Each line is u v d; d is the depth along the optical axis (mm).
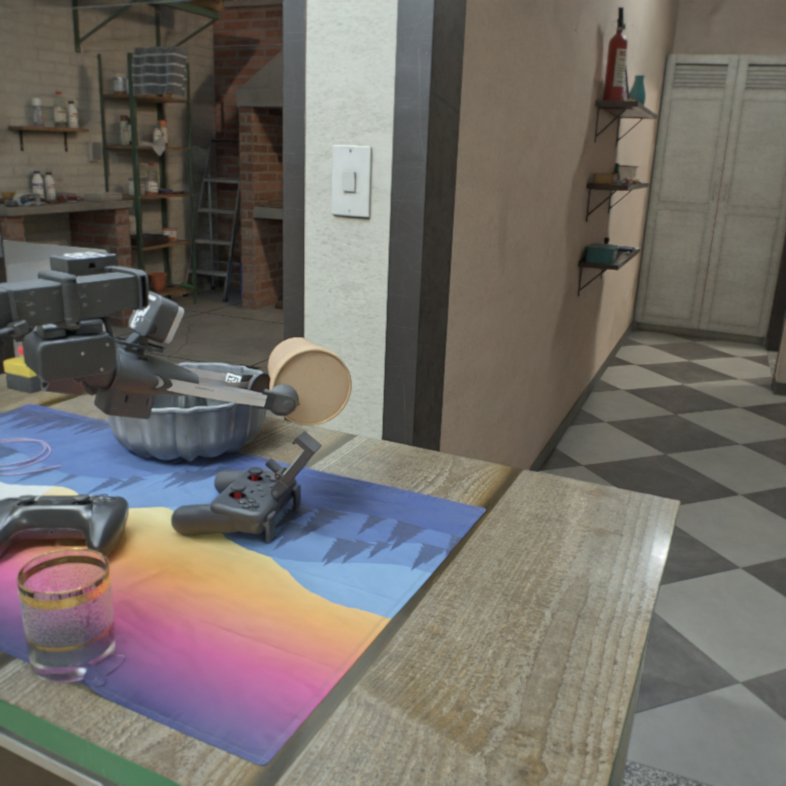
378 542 922
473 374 1999
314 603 791
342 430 1476
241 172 5644
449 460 1181
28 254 2652
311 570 854
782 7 5207
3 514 855
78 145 5076
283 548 899
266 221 5866
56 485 1037
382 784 565
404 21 1217
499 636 749
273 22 5918
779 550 2489
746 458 3279
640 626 773
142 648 707
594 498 1067
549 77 2260
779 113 4952
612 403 3963
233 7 6022
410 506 1020
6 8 4405
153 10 5499
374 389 1423
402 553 898
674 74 5149
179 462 1131
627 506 1046
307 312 1438
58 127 4750
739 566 2380
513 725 630
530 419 2773
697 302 5469
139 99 5351
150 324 797
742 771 1558
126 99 5390
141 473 1087
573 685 682
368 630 750
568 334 3233
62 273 651
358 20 1250
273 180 5866
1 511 859
